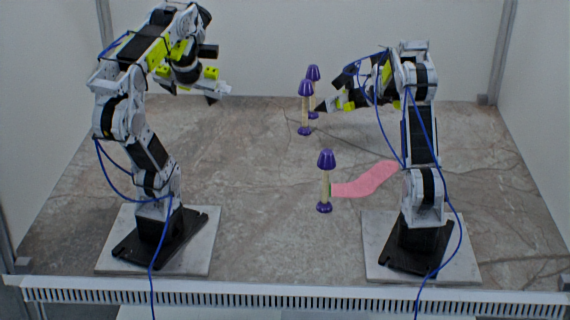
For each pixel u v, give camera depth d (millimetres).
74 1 1762
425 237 1399
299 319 1964
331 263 1424
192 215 1531
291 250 1460
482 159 1796
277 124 1953
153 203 1441
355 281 1376
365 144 1858
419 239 1408
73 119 1779
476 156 1809
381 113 2019
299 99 2095
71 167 1740
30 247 1459
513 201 1629
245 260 1429
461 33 1977
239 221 1548
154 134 1292
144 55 1207
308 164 1765
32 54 1507
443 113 2023
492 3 1924
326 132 1915
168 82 1505
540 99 1677
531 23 1762
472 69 2038
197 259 1414
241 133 1904
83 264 1413
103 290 1360
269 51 2030
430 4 1932
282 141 1868
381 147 1845
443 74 2051
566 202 1490
